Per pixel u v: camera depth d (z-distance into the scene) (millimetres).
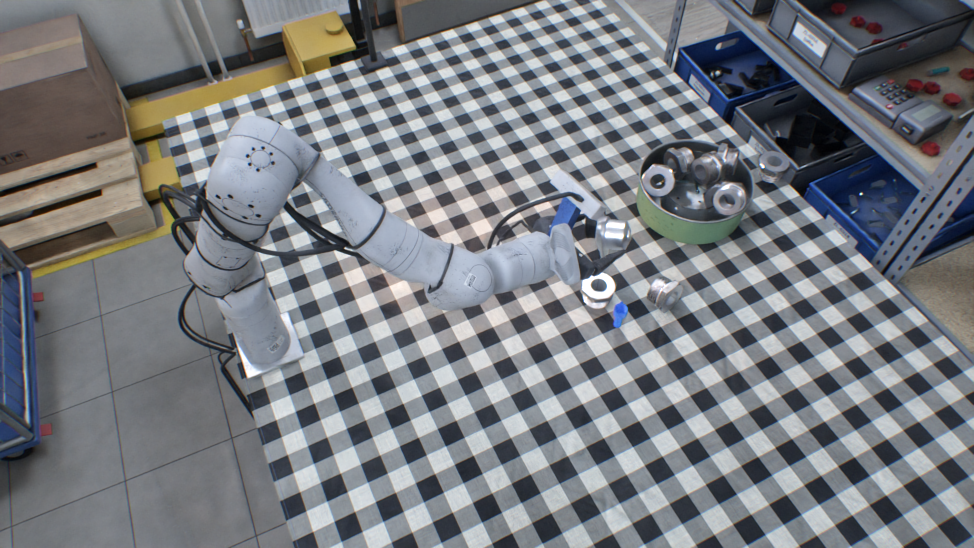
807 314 1461
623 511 1234
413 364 1417
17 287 2410
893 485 1248
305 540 1220
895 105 1680
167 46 3128
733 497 1243
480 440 1319
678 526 1217
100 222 2630
